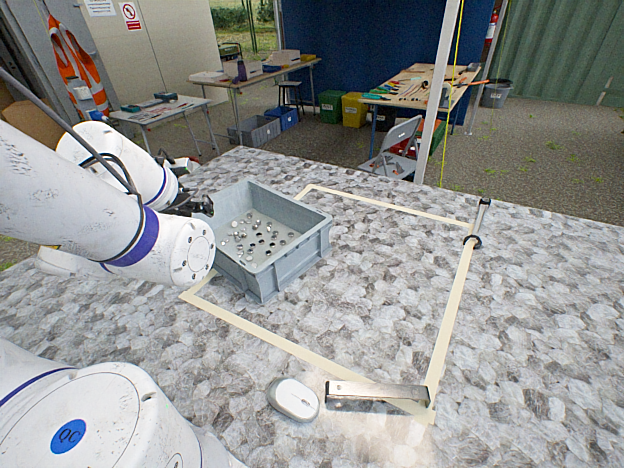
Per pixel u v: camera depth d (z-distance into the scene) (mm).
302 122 4554
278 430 551
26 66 5048
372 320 731
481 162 3310
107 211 309
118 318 758
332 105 4263
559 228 987
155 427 301
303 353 668
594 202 2631
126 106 2829
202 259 440
